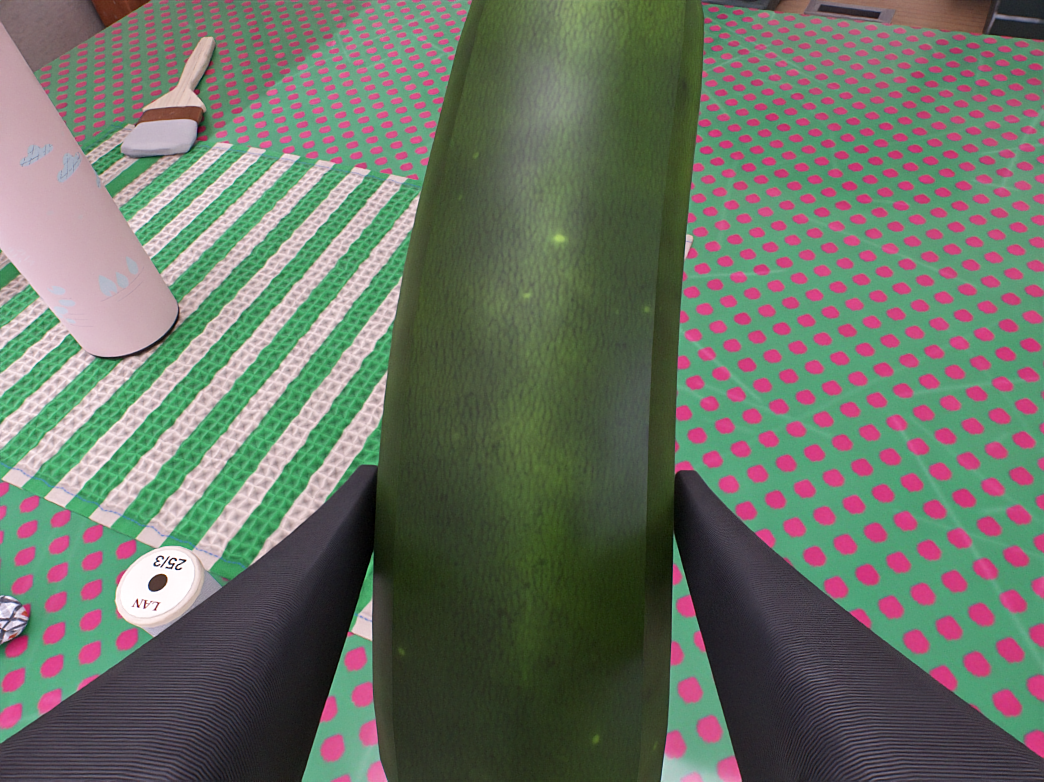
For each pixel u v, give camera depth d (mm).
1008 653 315
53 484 404
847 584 338
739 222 504
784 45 648
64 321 437
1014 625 322
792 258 477
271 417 423
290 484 393
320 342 458
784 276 467
